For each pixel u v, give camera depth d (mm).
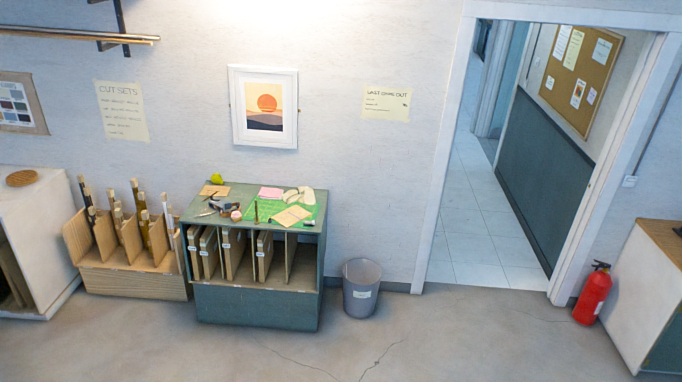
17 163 3013
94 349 2792
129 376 2642
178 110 2744
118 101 2733
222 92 2667
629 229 3007
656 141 2671
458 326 3144
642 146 2692
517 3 2305
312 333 3010
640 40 2692
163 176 3000
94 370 2662
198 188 3034
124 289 3165
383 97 2625
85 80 2677
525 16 2335
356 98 2639
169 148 2886
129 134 2847
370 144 2789
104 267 3028
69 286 3164
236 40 2503
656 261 2731
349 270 3203
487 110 6046
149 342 2864
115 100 2731
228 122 2767
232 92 2642
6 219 2526
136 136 2852
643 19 2310
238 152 2872
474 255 3874
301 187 2922
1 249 2691
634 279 2927
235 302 2916
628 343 2936
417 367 2821
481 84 6035
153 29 2497
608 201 2883
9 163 3016
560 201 3564
